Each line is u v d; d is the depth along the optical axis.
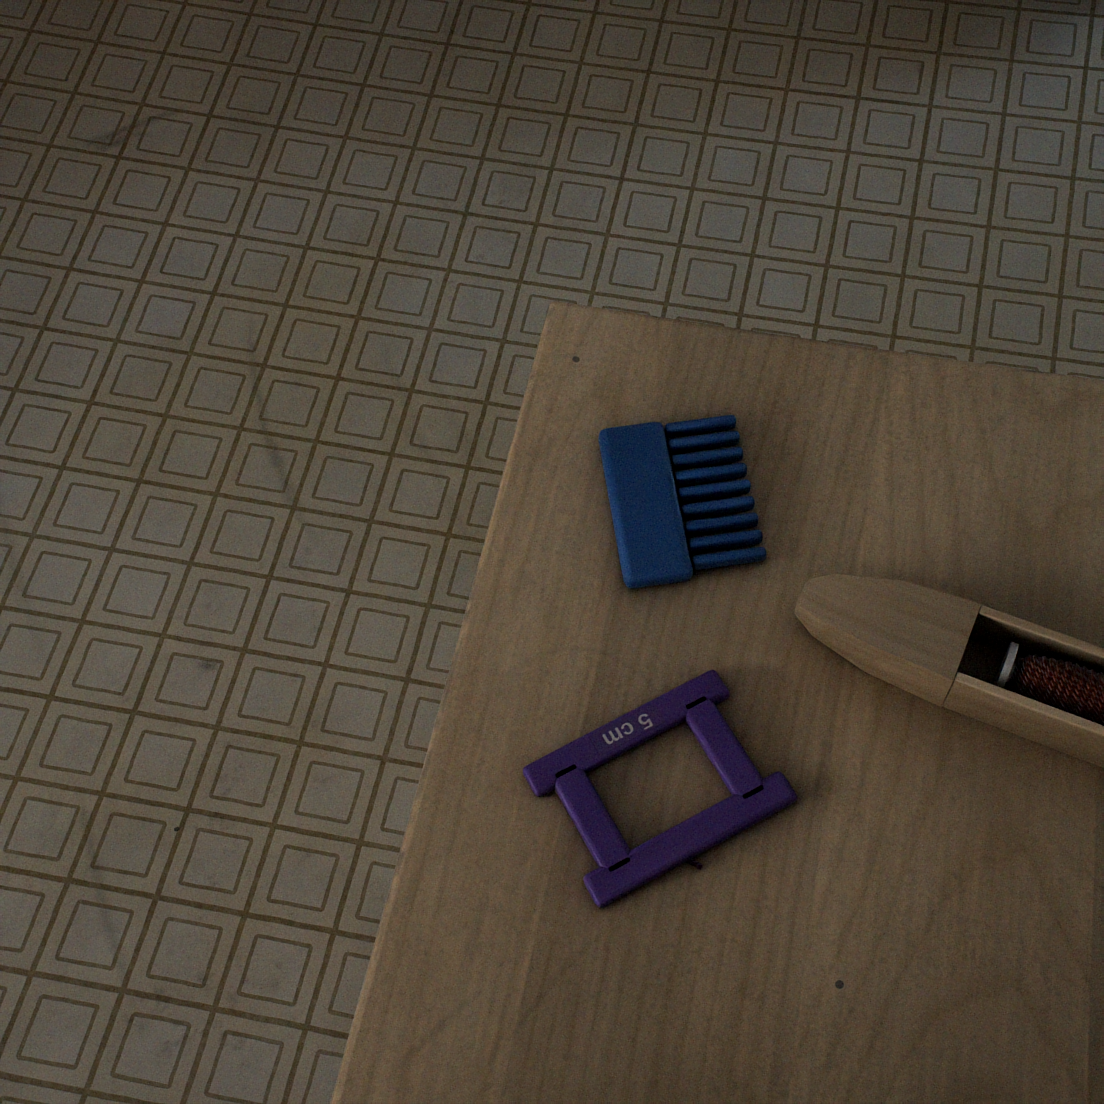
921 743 0.634
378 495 1.538
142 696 1.443
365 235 1.694
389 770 1.400
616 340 0.734
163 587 1.496
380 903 1.343
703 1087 0.574
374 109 1.779
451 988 0.593
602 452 0.697
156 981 1.319
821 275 1.649
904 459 0.698
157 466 1.561
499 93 1.785
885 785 0.626
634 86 1.783
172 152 1.756
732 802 0.618
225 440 1.573
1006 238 1.663
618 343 0.733
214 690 1.443
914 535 0.680
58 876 1.365
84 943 1.337
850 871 0.610
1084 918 0.600
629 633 0.661
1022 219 1.674
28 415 1.594
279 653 1.459
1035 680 0.620
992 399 0.712
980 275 1.641
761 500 0.690
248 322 1.643
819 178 1.711
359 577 1.494
